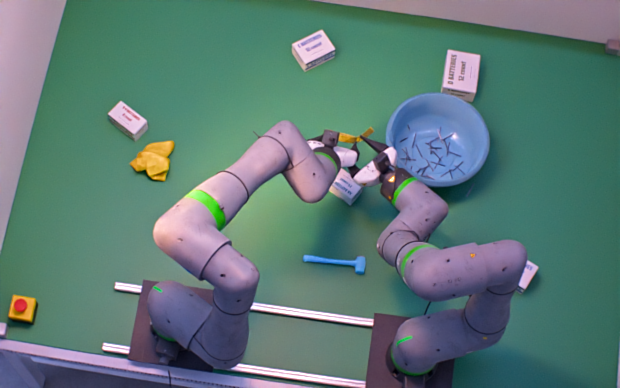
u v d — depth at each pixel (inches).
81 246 137.40
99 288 135.38
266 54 148.38
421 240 126.55
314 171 121.70
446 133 144.38
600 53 149.90
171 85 146.28
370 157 142.98
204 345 121.32
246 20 150.34
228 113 144.89
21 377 159.33
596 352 133.69
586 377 132.45
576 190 141.93
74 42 148.49
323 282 136.42
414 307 135.46
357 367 132.43
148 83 146.32
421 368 125.62
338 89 146.62
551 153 143.86
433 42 149.75
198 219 111.15
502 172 142.64
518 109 146.19
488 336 122.26
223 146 143.07
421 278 109.11
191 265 109.98
